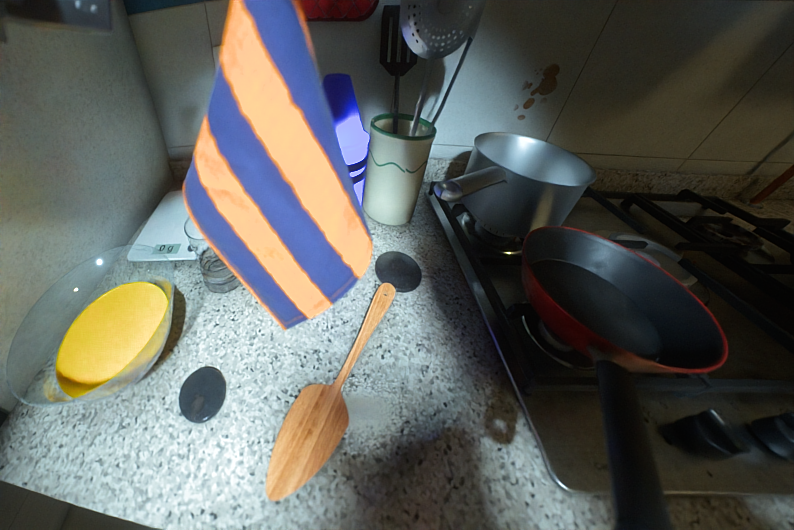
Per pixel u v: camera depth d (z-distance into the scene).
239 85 0.135
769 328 0.242
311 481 0.233
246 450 0.255
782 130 0.422
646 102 0.434
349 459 0.244
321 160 0.152
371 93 0.507
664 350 0.228
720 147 0.459
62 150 0.346
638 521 0.110
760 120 0.418
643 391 0.248
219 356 0.329
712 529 0.174
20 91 0.283
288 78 0.132
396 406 0.275
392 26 0.415
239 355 0.329
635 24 0.370
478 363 0.298
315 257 0.181
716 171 0.489
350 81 0.262
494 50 0.428
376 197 0.468
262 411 0.281
